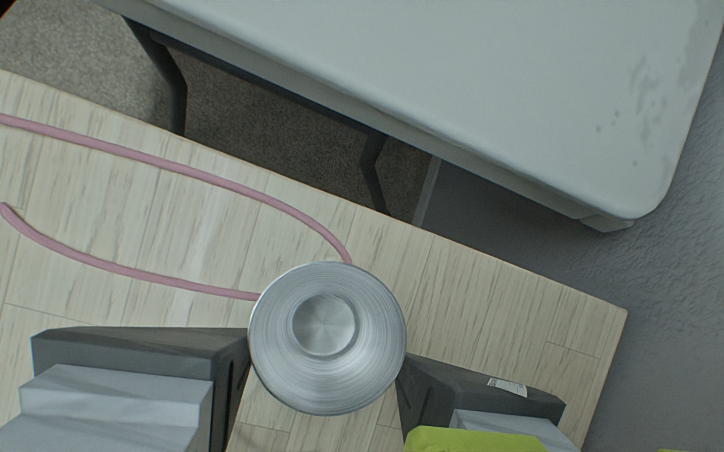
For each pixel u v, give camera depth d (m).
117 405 0.054
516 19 0.188
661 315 0.221
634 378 0.226
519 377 0.217
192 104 0.780
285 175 0.843
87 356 0.058
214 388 0.065
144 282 0.163
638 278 0.244
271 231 0.173
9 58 0.694
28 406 0.051
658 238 0.237
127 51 0.740
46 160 0.149
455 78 0.184
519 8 0.187
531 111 0.196
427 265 0.194
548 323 0.217
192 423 0.057
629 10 0.202
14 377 0.156
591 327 0.225
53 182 0.151
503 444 0.055
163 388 0.058
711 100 0.228
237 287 0.173
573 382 0.227
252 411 0.182
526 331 0.214
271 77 0.194
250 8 0.159
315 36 0.167
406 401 0.108
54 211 0.152
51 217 0.152
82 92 0.732
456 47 0.182
